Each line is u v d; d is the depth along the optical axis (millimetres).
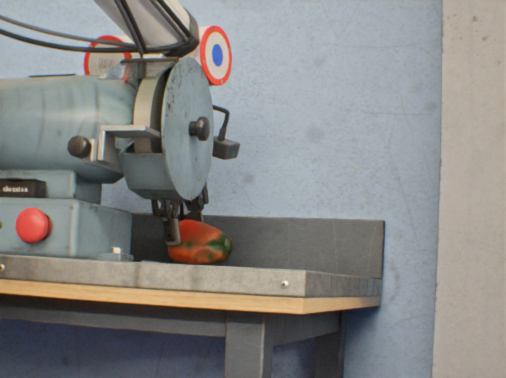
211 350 1375
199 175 1066
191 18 1076
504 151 990
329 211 1346
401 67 1338
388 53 1345
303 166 1364
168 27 1038
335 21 1374
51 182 1032
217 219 1375
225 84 1414
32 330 1465
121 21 1011
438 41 1326
